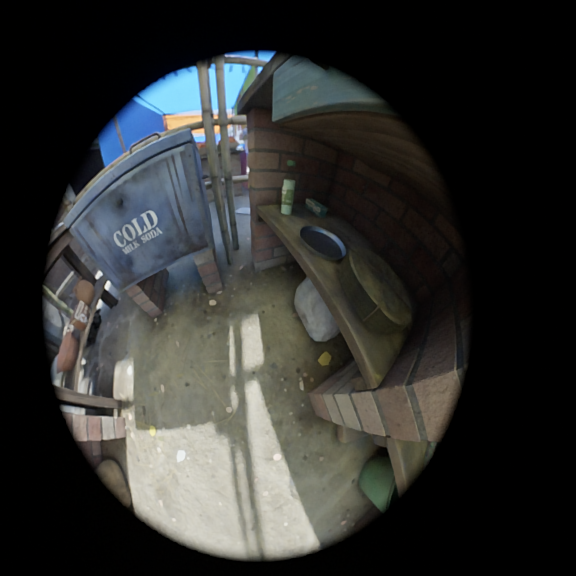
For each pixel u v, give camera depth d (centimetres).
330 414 30.8
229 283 82.3
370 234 41.3
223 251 101.2
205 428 41.1
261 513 20.0
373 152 10.5
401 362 13.8
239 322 68.1
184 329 65.4
